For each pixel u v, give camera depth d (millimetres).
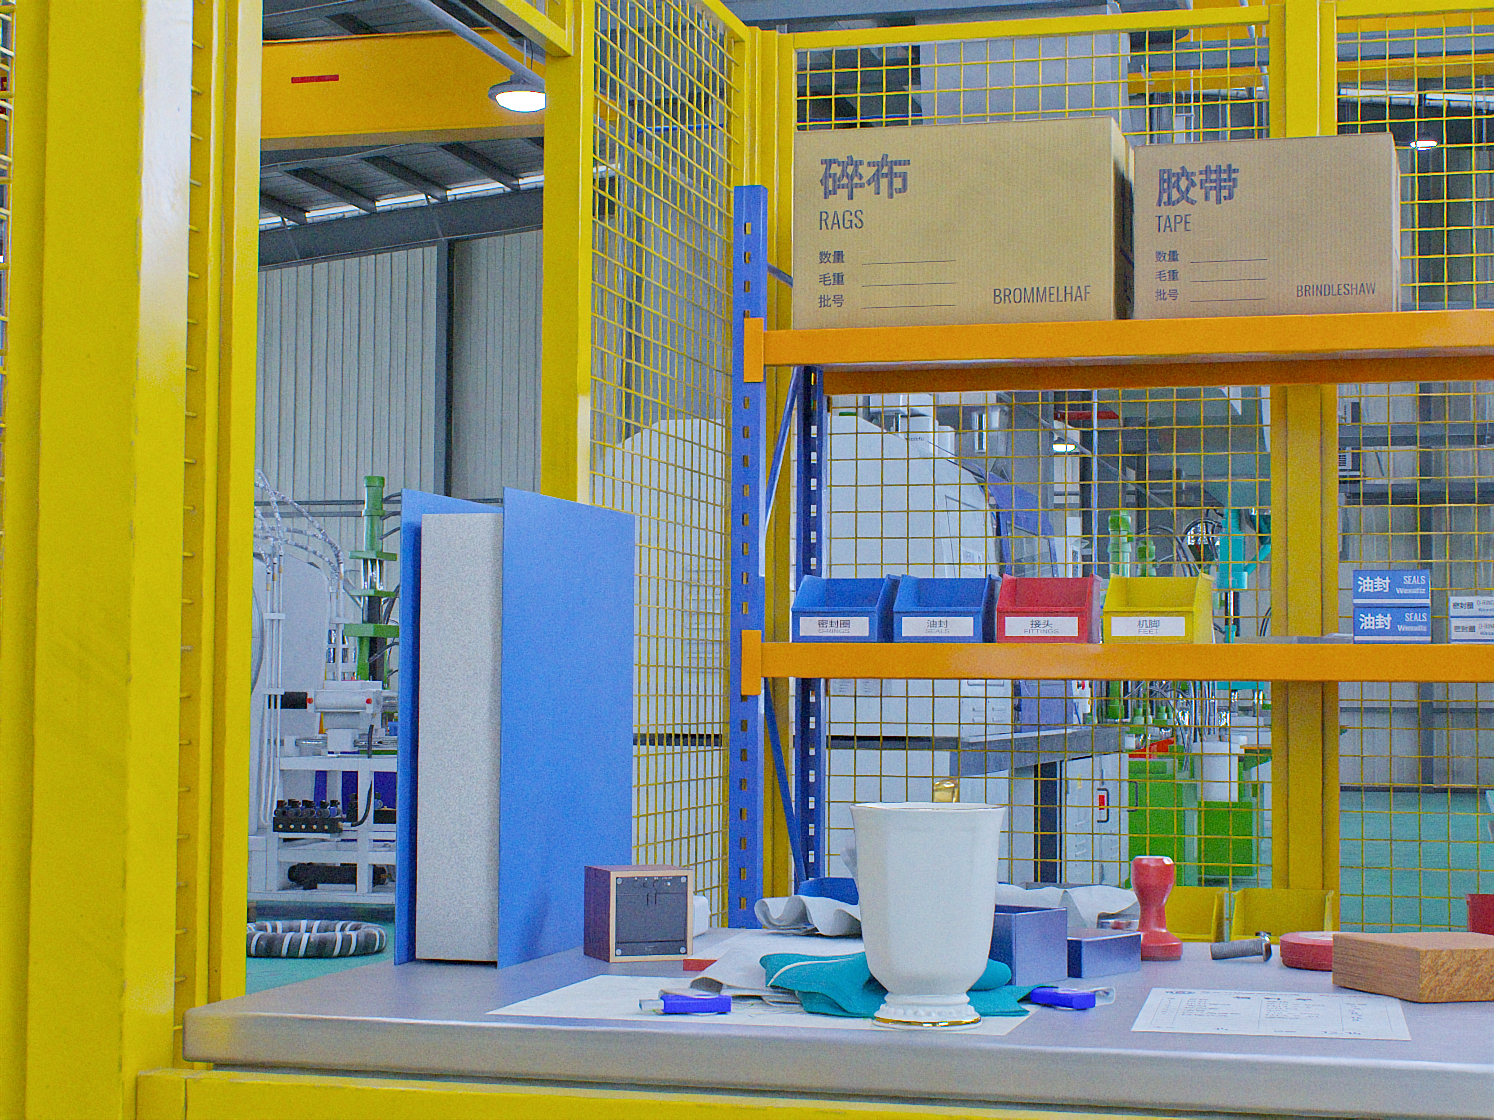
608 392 33506
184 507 2770
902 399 8858
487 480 33875
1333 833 4681
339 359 34506
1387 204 4233
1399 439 23747
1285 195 4279
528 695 1767
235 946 2821
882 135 4458
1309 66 4749
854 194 4466
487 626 1736
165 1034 1469
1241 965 1770
